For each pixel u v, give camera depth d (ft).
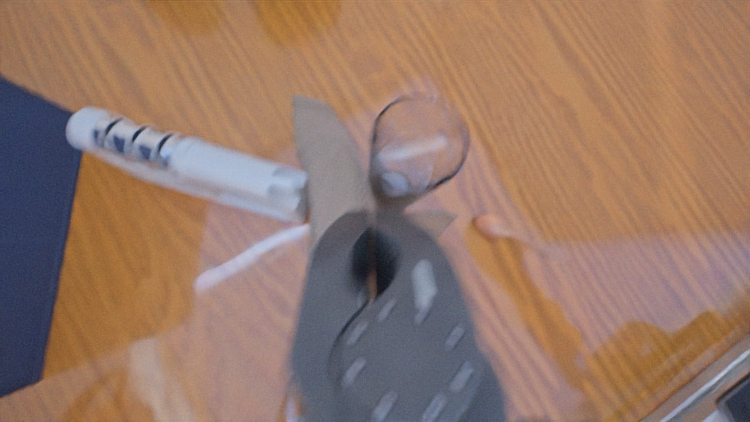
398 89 1.160
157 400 0.966
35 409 0.939
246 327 1.012
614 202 1.161
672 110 1.230
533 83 1.203
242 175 0.779
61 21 1.104
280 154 1.096
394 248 0.447
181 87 1.103
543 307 1.089
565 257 1.116
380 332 0.322
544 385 1.054
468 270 1.088
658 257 1.144
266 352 1.006
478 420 0.291
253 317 1.018
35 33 1.092
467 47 1.203
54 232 0.966
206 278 1.024
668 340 1.105
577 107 1.202
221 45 1.134
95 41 1.103
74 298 0.988
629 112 1.215
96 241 1.015
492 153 1.153
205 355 0.992
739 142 1.232
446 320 0.334
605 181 1.170
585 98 1.210
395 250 0.443
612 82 1.228
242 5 1.161
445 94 1.171
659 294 1.126
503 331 1.069
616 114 1.210
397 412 0.258
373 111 1.142
